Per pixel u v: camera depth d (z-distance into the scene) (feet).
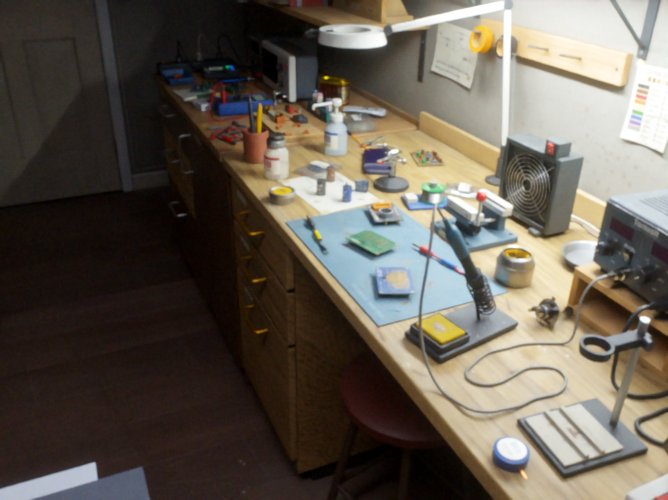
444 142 5.688
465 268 2.920
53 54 9.792
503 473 2.349
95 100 10.343
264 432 6.090
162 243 9.484
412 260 3.763
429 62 5.834
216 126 5.951
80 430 6.058
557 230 4.042
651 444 2.489
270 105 6.279
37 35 9.573
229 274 6.174
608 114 4.055
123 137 10.748
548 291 3.499
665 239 2.732
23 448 5.837
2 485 5.455
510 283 3.509
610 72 3.903
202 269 7.528
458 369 2.885
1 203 10.433
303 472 5.663
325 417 5.224
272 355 5.210
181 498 5.383
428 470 5.709
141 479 2.315
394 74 6.460
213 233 6.527
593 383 2.813
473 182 4.902
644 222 2.832
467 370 2.859
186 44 10.550
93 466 2.376
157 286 8.404
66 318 7.708
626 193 4.040
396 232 4.088
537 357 2.973
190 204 7.469
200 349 7.220
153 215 10.342
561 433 2.482
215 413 6.306
